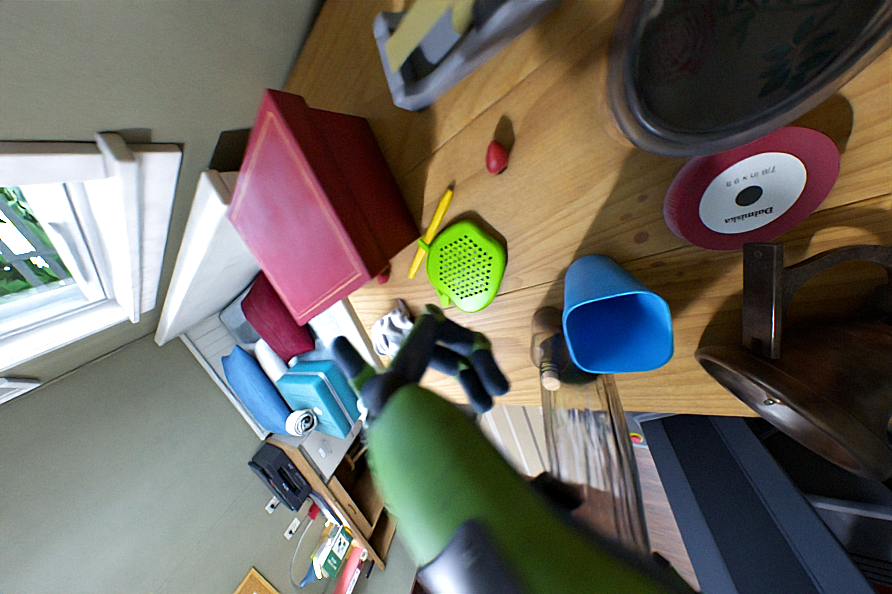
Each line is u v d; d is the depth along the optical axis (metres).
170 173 0.344
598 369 0.182
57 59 0.188
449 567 0.055
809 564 0.413
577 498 0.067
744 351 0.179
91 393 1.247
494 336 0.333
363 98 0.273
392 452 0.070
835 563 0.397
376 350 0.445
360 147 0.258
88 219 0.434
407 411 0.072
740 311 0.199
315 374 1.047
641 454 1.132
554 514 0.059
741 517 0.500
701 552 0.511
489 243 0.263
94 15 0.177
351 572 1.804
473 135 0.236
